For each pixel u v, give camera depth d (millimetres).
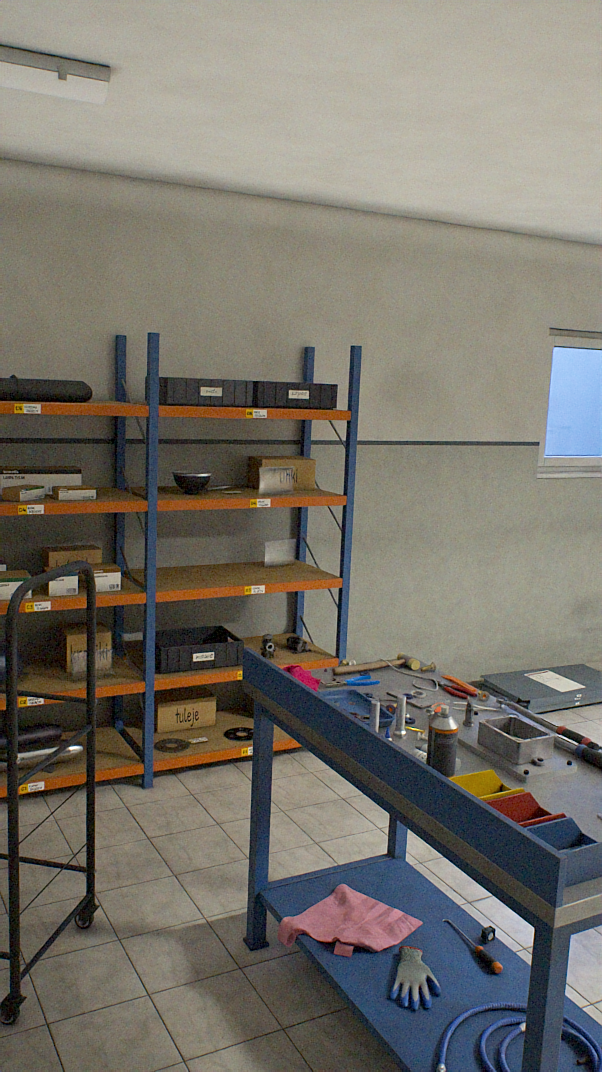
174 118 3152
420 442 5120
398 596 5225
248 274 4478
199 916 3156
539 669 5667
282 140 3382
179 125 3238
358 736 2273
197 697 4519
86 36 2413
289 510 4802
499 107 2874
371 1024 2373
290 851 3615
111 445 4300
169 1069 2456
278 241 4523
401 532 5161
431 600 5341
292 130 3241
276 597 4852
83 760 4091
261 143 3439
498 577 5552
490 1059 2265
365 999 2466
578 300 5487
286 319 4613
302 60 2525
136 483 4388
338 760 2367
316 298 4672
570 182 3866
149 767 4096
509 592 5614
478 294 5138
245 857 3556
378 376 4921
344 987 2511
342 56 2481
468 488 5332
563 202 4284
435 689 2844
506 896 1856
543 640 5815
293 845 3663
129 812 3881
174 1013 2672
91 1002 2703
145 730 4057
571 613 5892
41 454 4156
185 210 4280
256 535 4735
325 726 2421
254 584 4206
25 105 3071
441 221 4915
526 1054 1810
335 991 2798
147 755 4082
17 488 3718
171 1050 2525
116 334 4225
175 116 3127
